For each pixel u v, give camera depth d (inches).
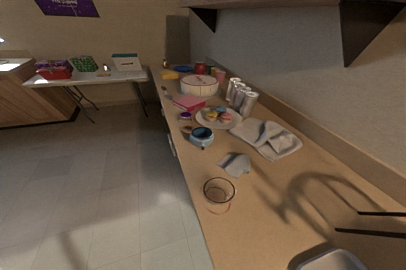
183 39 69.87
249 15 29.92
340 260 11.90
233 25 35.78
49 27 54.17
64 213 41.62
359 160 18.37
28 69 56.08
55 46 59.17
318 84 21.09
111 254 35.05
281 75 26.66
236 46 37.03
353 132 18.73
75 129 70.72
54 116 67.55
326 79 19.94
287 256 12.07
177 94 35.46
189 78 35.78
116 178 50.99
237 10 32.91
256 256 11.98
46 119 67.44
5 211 41.39
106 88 79.78
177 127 25.15
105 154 59.25
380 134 16.39
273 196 16.10
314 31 19.68
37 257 34.08
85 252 35.14
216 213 14.46
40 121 67.45
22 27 52.31
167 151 61.96
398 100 14.47
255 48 30.94
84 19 54.92
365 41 14.64
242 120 27.70
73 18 53.91
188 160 19.57
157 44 68.63
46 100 60.57
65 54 62.26
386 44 14.19
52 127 71.18
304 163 20.00
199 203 15.16
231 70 42.55
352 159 19.06
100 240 37.09
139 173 52.95
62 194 45.83
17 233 37.51
